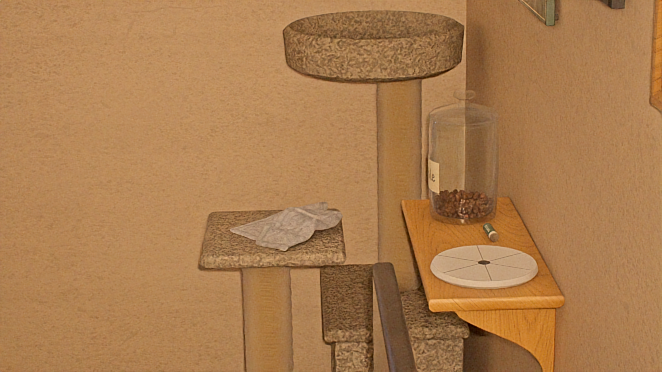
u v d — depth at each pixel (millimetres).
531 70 1896
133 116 2643
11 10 2573
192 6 2582
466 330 2373
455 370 2405
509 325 1764
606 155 1447
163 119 2647
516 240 1912
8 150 2656
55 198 2689
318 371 2823
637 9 1299
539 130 1846
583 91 1555
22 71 2609
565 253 1688
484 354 2478
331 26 2527
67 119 2641
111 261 2733
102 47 2600
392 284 1366
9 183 2676
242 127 2657
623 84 1363
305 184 2698
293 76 2630
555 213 1747
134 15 2583
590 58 1513
